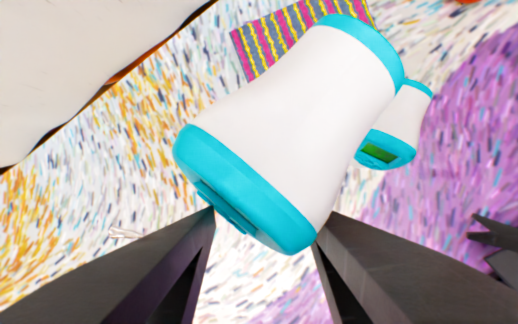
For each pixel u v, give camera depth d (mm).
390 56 84
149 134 428
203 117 77
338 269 78
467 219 358
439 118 368
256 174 69
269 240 84
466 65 366
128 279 62
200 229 100
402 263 61
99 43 370
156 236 86
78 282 61
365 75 82
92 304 54
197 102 419
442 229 362
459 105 365
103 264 69
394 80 88
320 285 381
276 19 365
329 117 79
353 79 81
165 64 429
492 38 363
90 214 437
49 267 444
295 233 71
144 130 429
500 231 89
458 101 365
